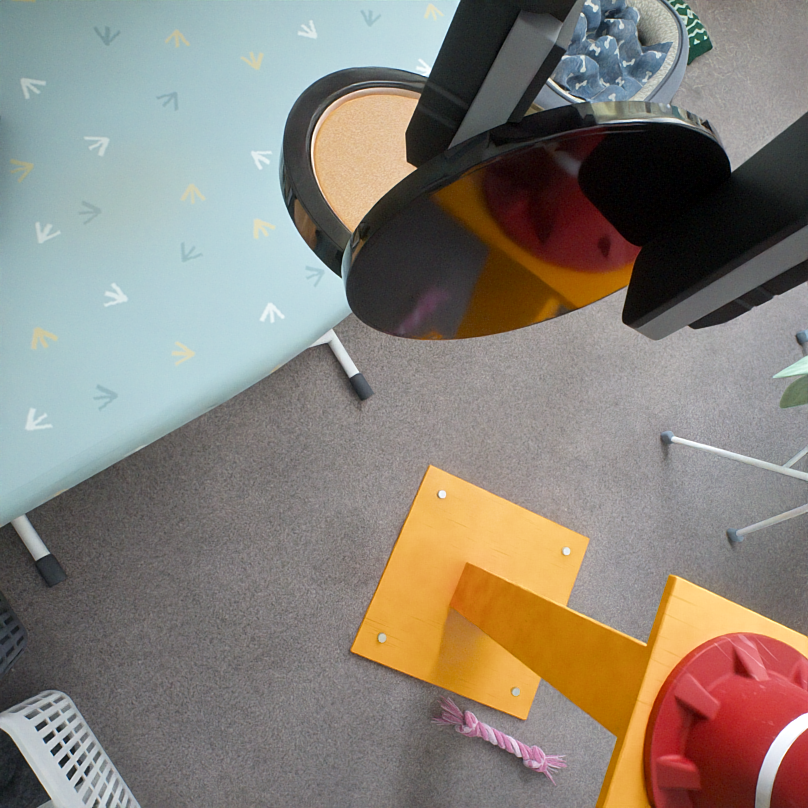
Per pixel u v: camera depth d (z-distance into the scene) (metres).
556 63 0.065
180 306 0.331
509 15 0.066
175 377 0.325
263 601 1.124
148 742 1.048
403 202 0.080
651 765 0.467
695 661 0.487
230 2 0.360
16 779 0.922
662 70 1.384
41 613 1.033
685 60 1.393
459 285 0.110
